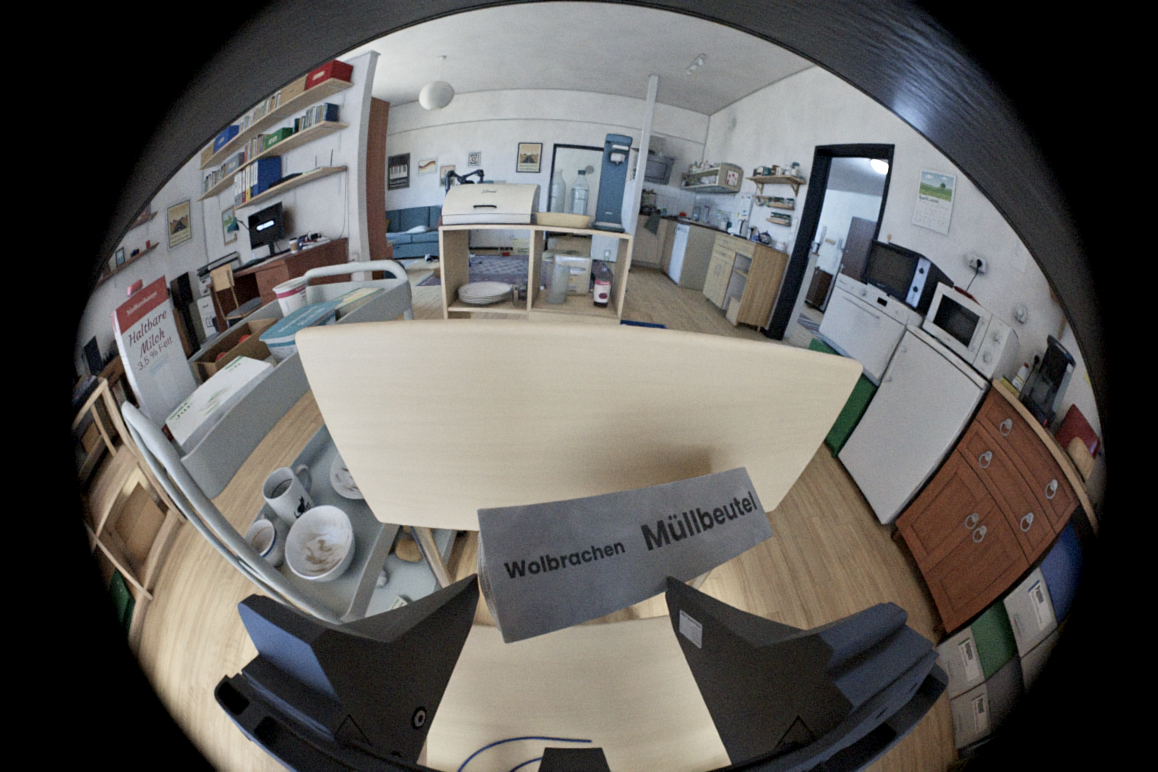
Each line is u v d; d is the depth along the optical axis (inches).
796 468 9.01
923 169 29.40
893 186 41.56
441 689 2.46
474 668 11.11
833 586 31.36
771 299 105.61
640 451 7.41
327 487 18.98
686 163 167.36
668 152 163.17
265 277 45.75
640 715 10.03
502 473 7.34
